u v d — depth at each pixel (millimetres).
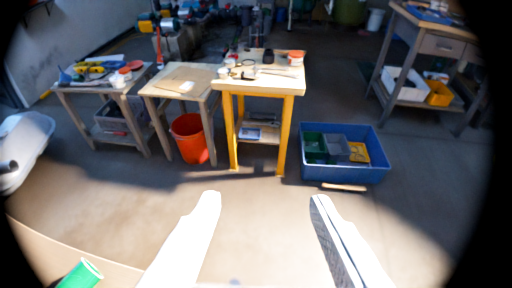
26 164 1242
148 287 68
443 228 1070
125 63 1378
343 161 1448
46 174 1436
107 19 3105
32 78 2103
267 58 1079
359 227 1127
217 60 2694
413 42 1237
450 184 1276
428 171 1367
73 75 1239
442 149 1505
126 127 1512
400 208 1189
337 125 1506
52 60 2327
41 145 1373
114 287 222
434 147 1524
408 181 1321
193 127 1529
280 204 1250
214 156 1387
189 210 1237
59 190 1337
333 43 3034
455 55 1200
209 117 1230
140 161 1518
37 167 1484
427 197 1225
